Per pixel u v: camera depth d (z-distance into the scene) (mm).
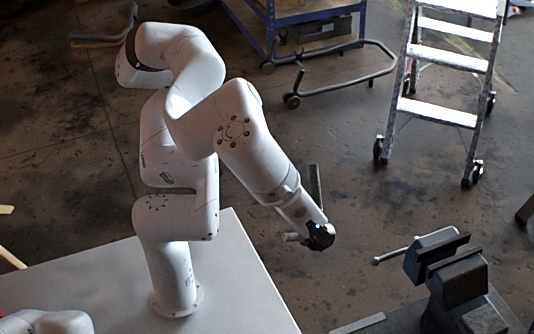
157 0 4317
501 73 3540
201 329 1376
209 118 903
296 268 2501
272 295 1444
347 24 3705
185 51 1040
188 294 1384
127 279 1486
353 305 2354
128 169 2971
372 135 3117
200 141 907
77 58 3765
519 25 4002
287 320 1390
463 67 2622
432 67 3583
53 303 1428
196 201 1228
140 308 1420
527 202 2558
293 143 3084
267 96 3385
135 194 2841
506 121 3188
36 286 1466
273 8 3352
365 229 2648
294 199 942
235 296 1445
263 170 880
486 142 3060
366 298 2377
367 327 1227
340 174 2909
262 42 3699
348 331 1218
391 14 4080
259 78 3517
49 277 1489
